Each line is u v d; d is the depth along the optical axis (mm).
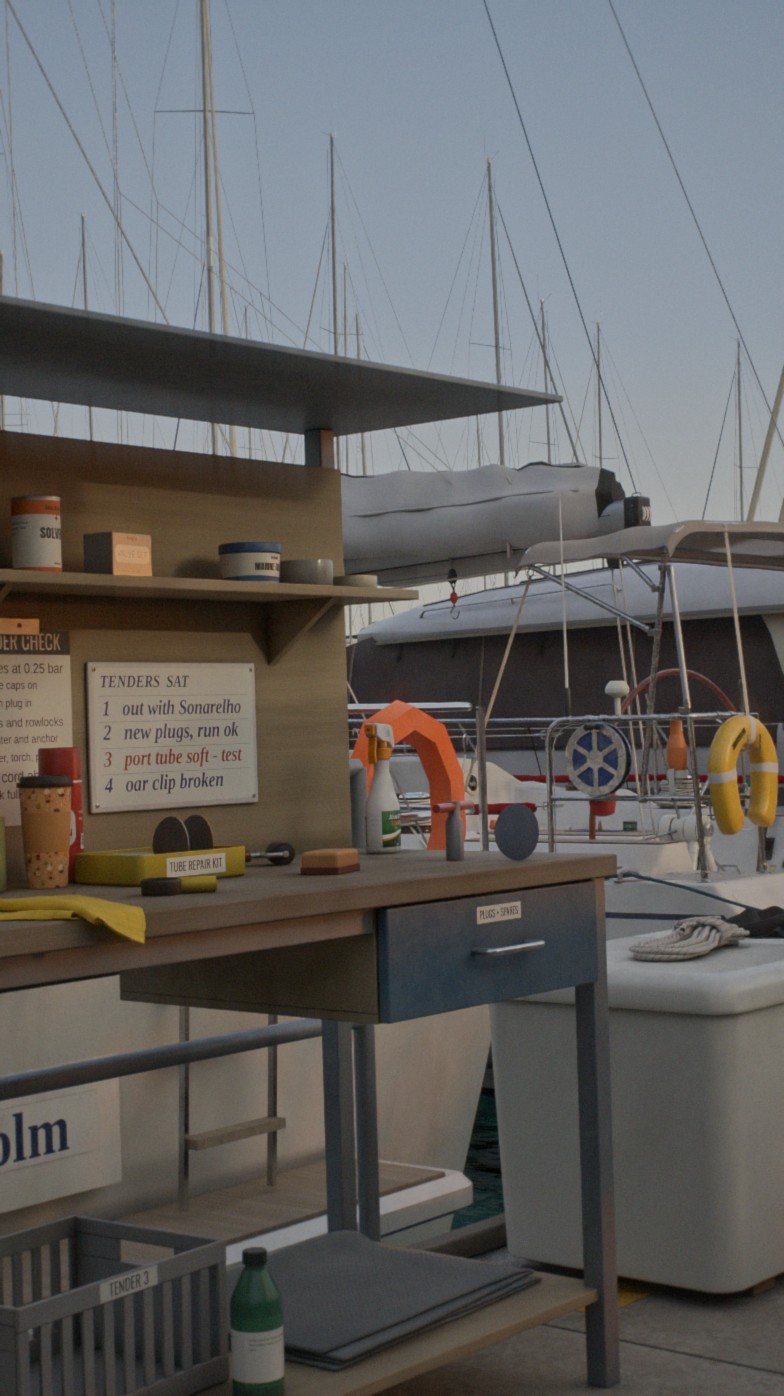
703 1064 3683
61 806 2933
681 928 4038
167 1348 2774
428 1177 5292
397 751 14970
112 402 3313
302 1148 5504
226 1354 2871
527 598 14315
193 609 3402
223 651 3453
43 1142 4673
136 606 3303
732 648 13317
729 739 8162
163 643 3347
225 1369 2867
